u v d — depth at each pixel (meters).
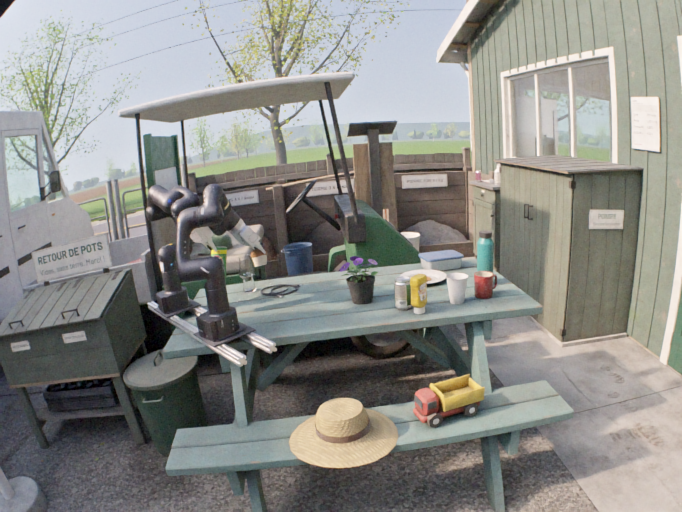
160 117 2.571
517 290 1.961
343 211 2.809
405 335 2.090
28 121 3.000
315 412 2.489
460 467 2.022
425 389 1.605
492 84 4.716
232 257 2.607
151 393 1.911
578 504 1.724
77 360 1.896
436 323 1.725
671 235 2.502
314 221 5.635
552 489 1.829
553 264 3.030
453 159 5.870
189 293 2.609
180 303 1.838
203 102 2.344
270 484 1.949
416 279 1.682
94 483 1.861
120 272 2.191
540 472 1.940
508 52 4.104
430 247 5.149
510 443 1.628
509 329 3.381
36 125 3.177
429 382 2.737
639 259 2.873
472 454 2.101
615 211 2.740
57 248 2.076
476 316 1.746
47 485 1.788
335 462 1.424
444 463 2.055
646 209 2.705
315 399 2.613
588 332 3.084
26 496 1.546
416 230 5.674
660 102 2.266
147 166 3.940
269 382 2.053
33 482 1.658
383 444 1.498
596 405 2.386
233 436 1.567
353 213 2.639
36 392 2.689
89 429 2.296
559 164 2.923
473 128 5.578
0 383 2.809
